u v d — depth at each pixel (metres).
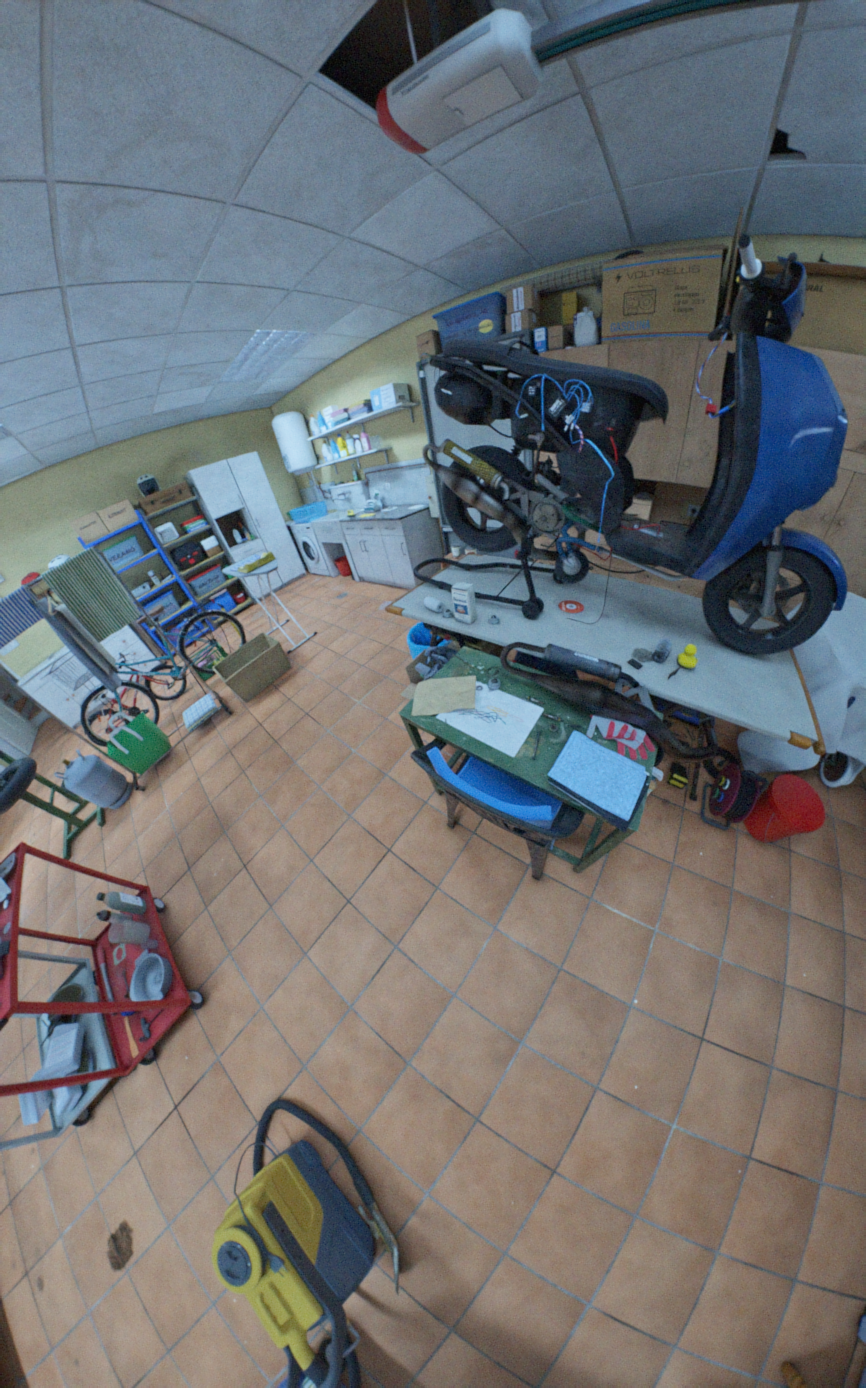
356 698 2.047
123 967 0.683
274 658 2.253
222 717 2.054
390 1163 0.390
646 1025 0.633
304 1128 0.447
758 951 0.695
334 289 1.078
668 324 0.871
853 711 0.806
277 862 1.215
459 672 1.091
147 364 1.048
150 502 2.222
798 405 0.362
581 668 0.889
